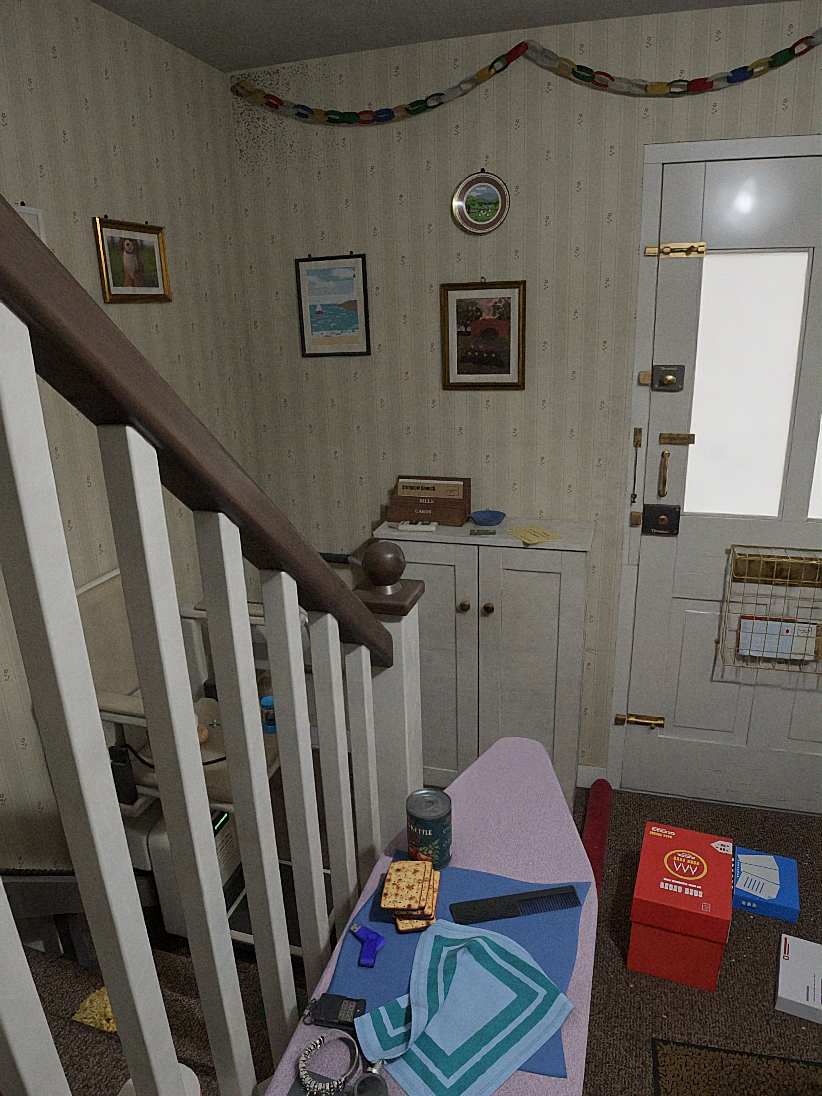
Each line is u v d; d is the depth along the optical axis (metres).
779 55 1.701
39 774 1.615
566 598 2.097
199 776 0.659
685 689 2.332
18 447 0.436
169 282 1.939
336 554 2.482
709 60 1.769
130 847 1.724
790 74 1.727
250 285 2.324
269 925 0.828
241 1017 0.761
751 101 1.772
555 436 2.192
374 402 2.327
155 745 0.631
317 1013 0.798
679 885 1.749
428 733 2.396
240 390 2.374
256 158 2.188
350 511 2.475
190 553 2.157
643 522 2.174
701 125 1.822
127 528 0.564
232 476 0.658
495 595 2.160
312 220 2.199
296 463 2.478
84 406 0.524
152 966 0.600
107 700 1.494
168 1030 0.626
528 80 1.906
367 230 2.161
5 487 0.442
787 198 1.820
